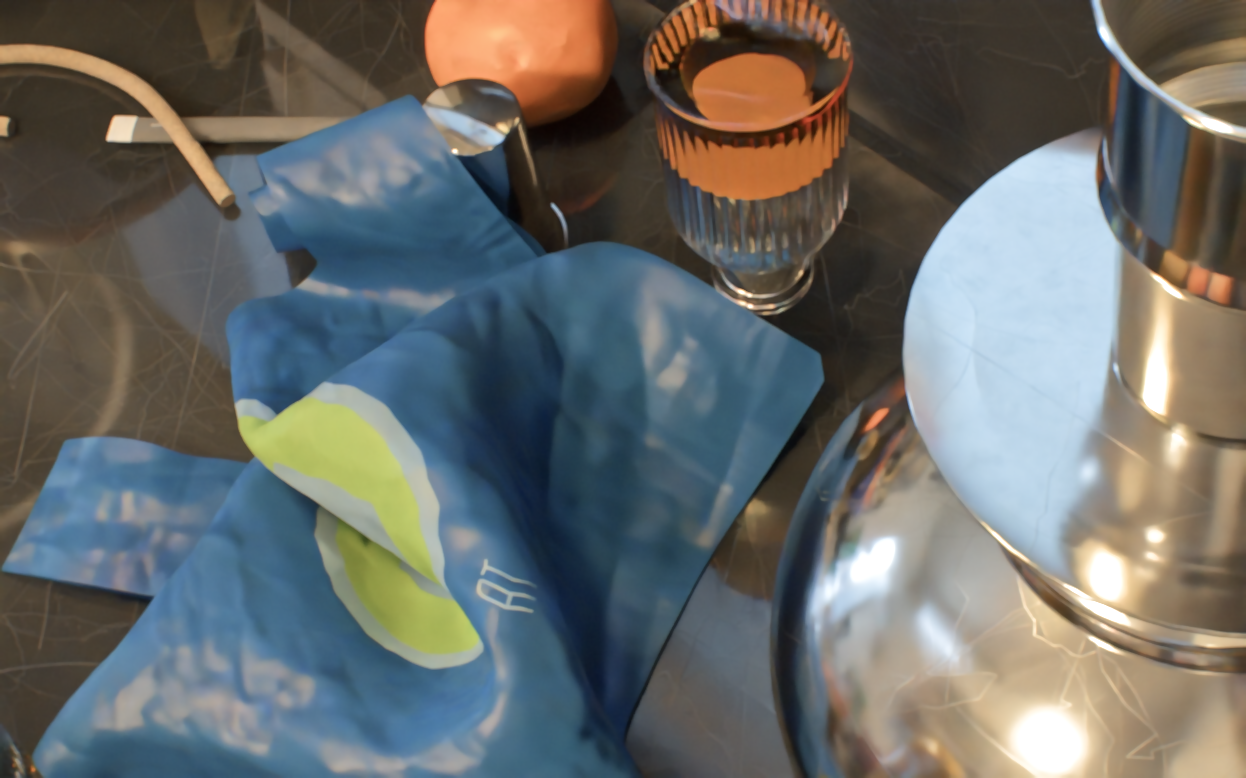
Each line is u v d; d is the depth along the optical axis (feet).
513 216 2.465
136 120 2.731
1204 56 1.486
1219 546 1.486
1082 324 1.598
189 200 2.669
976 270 1.640
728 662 2.240
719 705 2.213
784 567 1.900
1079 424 1.550
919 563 1.737
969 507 1.523
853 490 1.832
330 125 2.689
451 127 2.403
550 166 2.648
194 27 2.841
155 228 2.648
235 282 2.588
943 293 1.631
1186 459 1.524
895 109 2.557
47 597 2.359
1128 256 1.455
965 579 1.707
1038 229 1.656
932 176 2.586
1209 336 1.435
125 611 2.340
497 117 2.405
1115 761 1.630
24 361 2.548
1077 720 1.641
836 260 2.526
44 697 2.288
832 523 1.835
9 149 2.746
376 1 2.838
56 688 2.293
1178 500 1.507
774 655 1.888
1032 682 1.658
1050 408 1.560
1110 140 1.384
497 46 2.563
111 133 2.720
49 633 2.333
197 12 2.857
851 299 2.492
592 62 2.594
